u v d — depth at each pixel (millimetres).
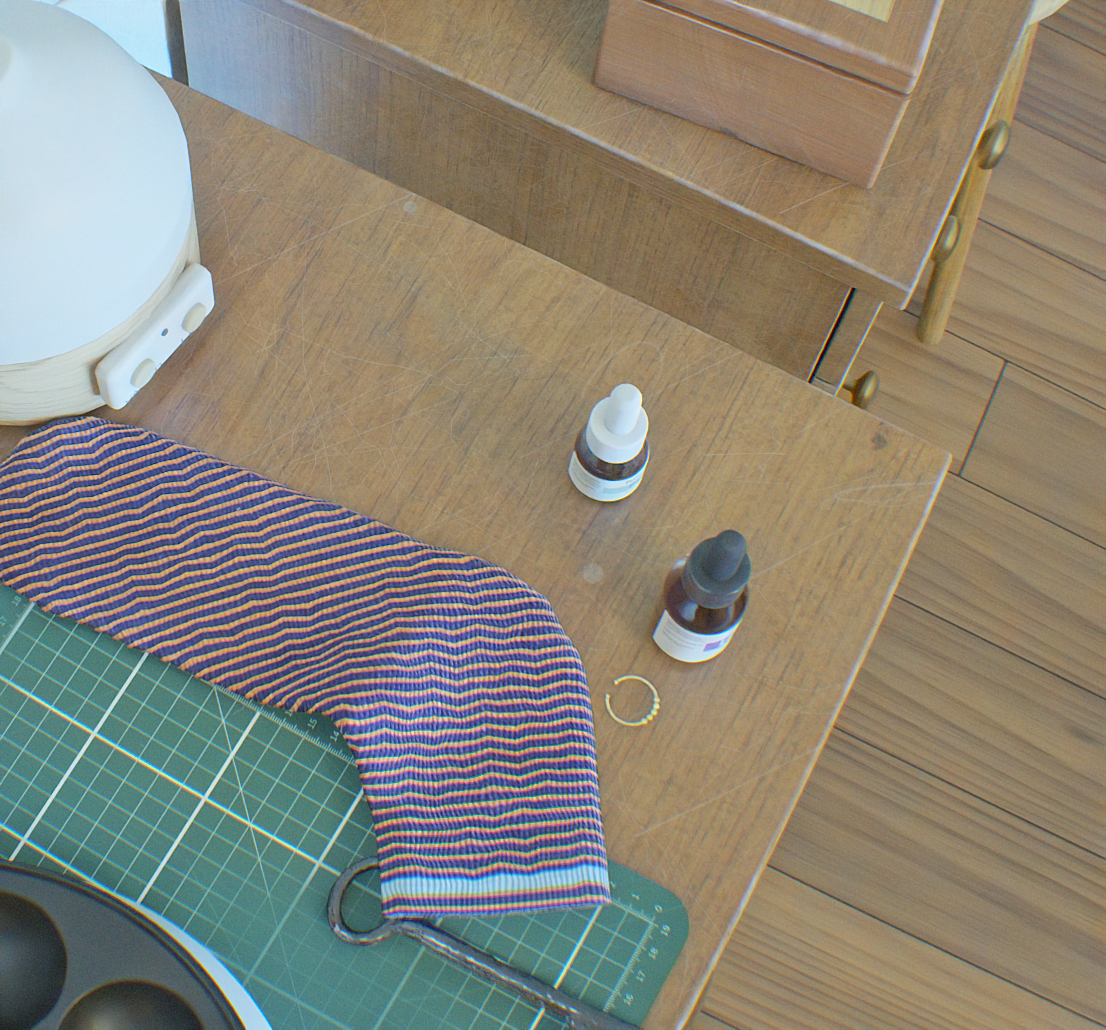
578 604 737
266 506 750
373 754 688
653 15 982
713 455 769
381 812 683
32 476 756
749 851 687
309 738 707
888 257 1002
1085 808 1594
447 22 1078
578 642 730
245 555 740
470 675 713
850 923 1549
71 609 725
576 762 698
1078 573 1710
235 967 663
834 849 1583
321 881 680
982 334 1839
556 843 679
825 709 715
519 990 651
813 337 1100
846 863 1577
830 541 750
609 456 728
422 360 791
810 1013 1510
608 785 701
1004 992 1513
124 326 735
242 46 1176
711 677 722
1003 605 1695
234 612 726
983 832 1587
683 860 686
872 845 1584
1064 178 1932
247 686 709
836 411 779
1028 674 1661
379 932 663
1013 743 1628
